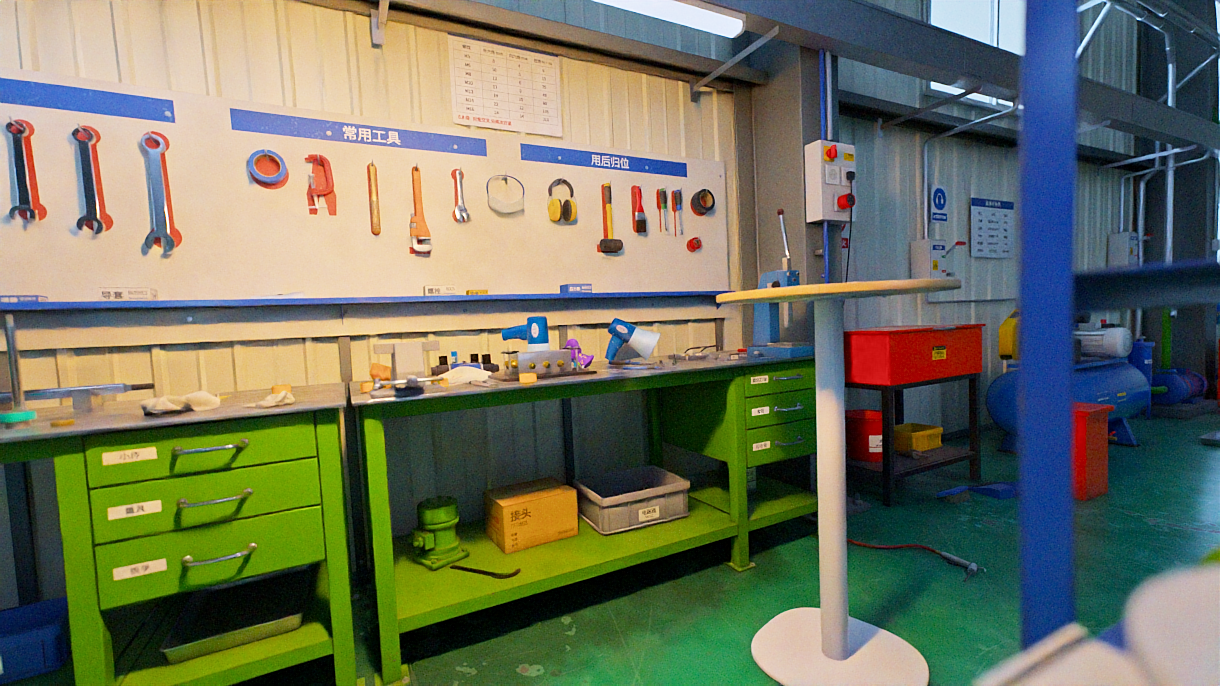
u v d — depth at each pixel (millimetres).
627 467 2558
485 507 1986
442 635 1661
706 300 2704
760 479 2530
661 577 1972
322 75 1923
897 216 3472
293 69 1883
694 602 1784
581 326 2439
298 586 1656
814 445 2160
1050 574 483
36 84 1554
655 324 2611
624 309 2483
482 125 2181
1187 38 4749
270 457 1282
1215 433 3554
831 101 2373
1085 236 4667
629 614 1730
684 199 2622
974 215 3854
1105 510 2421
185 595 1644
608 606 1786
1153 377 4366
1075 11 442
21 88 1540
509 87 2228
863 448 2789
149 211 1675
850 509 2492
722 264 2745
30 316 1562
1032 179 474
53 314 1583
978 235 3886
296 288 1865
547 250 2297
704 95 2722
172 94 1693
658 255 2561
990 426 4041
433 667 1504
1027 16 471
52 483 1632
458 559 1784
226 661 1293
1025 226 480
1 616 1376
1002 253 4043
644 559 1805
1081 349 3499
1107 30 4716
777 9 2099
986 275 3989
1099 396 3159
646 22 2530
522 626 1690
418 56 2075
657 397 2507
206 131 1735
